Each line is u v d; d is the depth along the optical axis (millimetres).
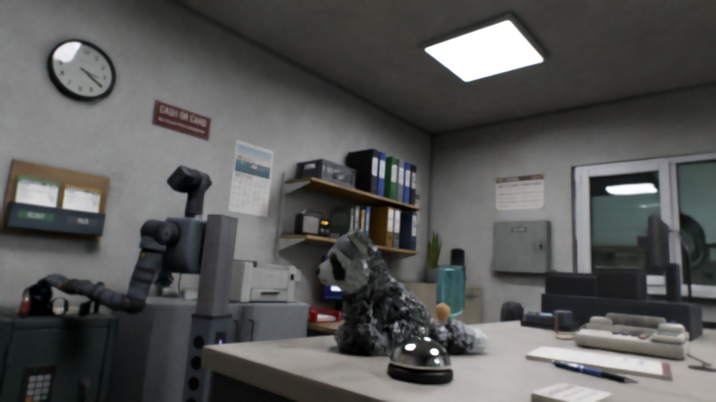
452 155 4411
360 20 2637
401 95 3679
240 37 2893
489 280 3940
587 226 3480
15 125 1965
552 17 2483
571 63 2974
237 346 705
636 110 3390
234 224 1823
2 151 1925
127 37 2352
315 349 725
